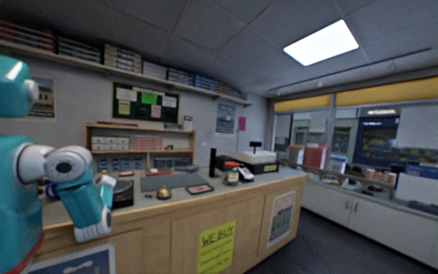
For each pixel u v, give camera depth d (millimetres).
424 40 1241
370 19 1093
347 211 1825
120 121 2068
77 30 1492
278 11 1114
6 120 1471
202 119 2807
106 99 1943
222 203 898
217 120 2999
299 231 1805
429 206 1316
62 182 311
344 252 1479
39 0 1130
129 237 612
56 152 298
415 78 1753
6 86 253
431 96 1655
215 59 1978
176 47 1741
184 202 709
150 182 913
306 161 2795
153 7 1161
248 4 1076
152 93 2246
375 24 1134
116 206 587
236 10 1141
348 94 2378
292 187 1362
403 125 1878
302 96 3043
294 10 1090
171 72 2095
